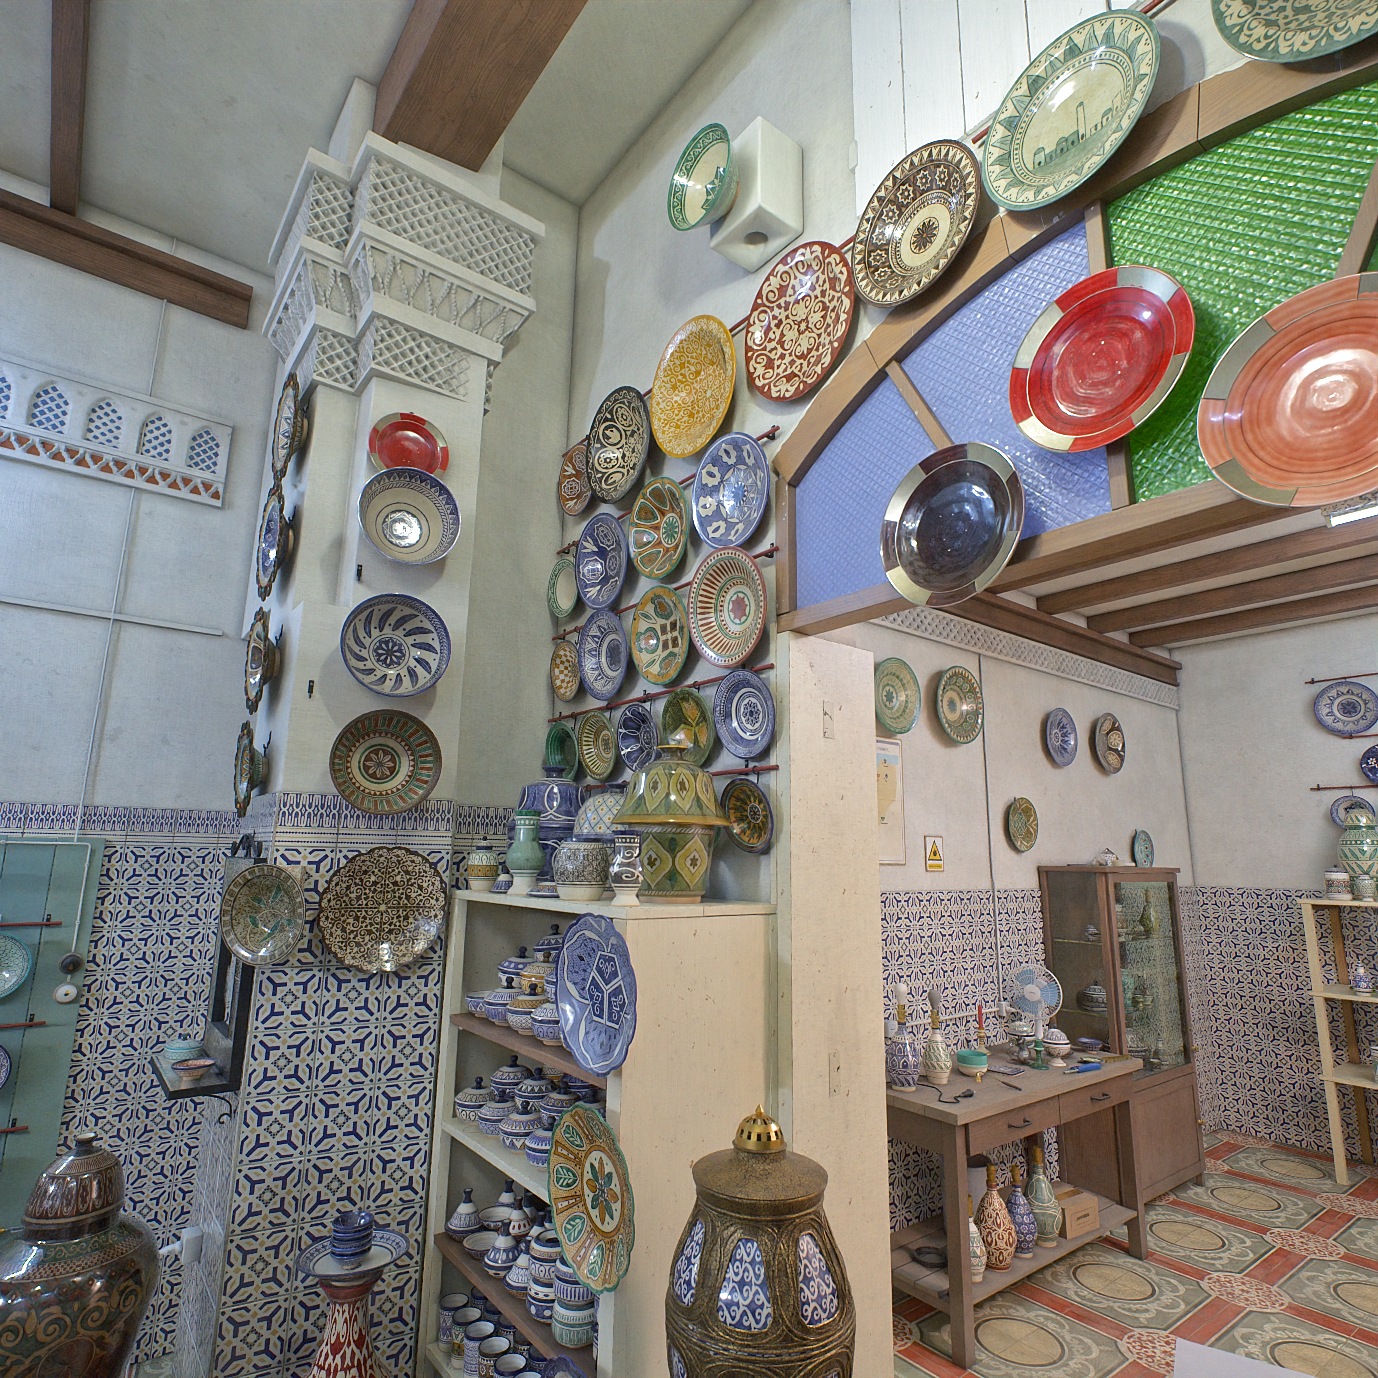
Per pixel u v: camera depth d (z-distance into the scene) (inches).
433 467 96.98
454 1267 84.08
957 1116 118.39
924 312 68.21
